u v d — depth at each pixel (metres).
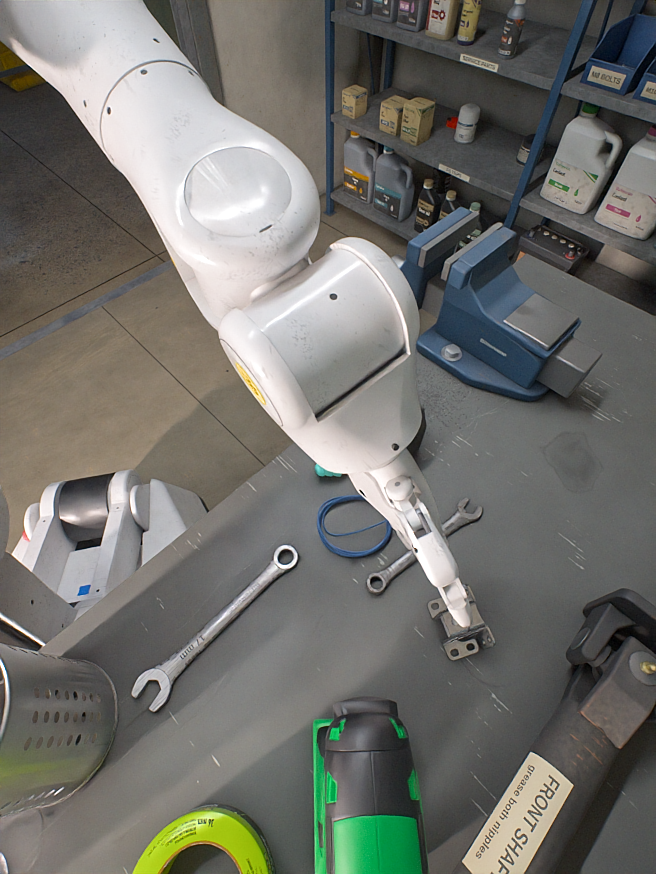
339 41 2.084
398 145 1.905
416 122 1.821
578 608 0.491
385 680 0.456
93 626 0.489
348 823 0.224
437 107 2.092
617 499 0.562
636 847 0.384
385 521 0.537
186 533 0.546
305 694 0.451
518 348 0.603
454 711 0.441
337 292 0.225
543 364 0.598
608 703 0.377
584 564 0.518
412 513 0.273
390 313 0.232
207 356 1.913
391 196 2.144
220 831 0.366
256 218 0.219
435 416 0.636
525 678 0.455
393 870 0.213
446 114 2.050
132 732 0.436
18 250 2.359
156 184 0.226
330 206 2.448
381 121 1.945
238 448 1.656
